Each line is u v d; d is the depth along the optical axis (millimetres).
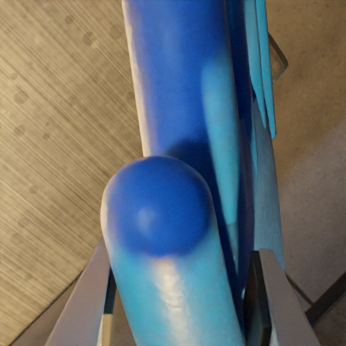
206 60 176
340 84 1614
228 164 186
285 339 155
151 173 153
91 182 349
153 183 152
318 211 1757
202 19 173
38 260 355
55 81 319
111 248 159
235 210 190
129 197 152
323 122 1640
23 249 348
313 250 1809
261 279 178
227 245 193
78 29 313
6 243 343
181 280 156
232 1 201
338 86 1614
